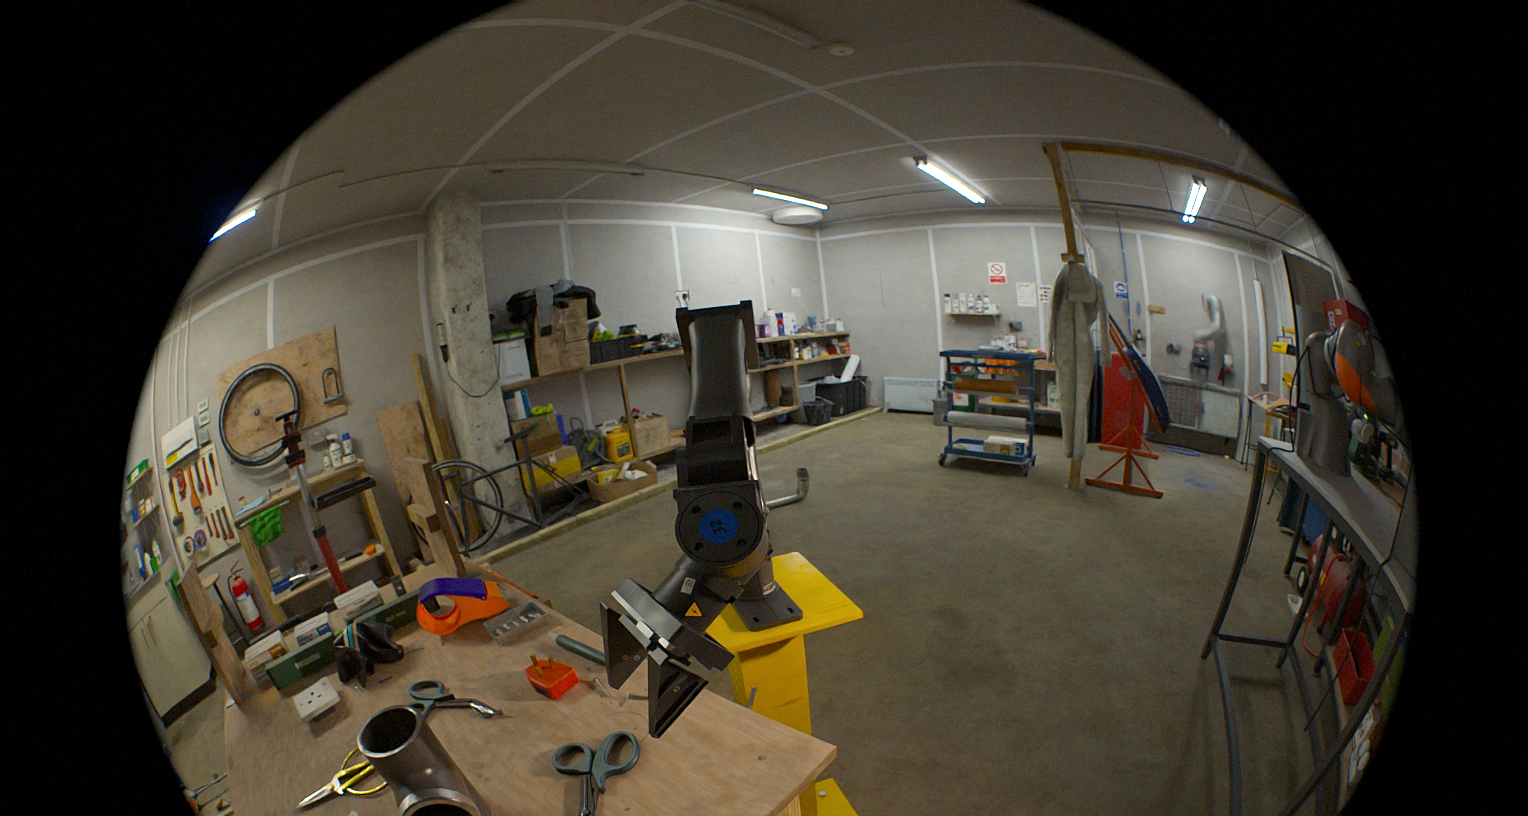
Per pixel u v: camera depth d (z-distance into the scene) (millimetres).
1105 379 3958
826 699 1647
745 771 472
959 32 908
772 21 943
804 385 5587
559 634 733
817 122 2236
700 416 459
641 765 485
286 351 1948
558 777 467
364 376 2504
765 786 451
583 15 687
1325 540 989
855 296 5834
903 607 2121
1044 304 4520
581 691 605
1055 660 1656
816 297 5972
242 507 1879
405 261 2430
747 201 4256
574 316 3276
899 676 1713
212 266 926
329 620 737
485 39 615
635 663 485
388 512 2884
